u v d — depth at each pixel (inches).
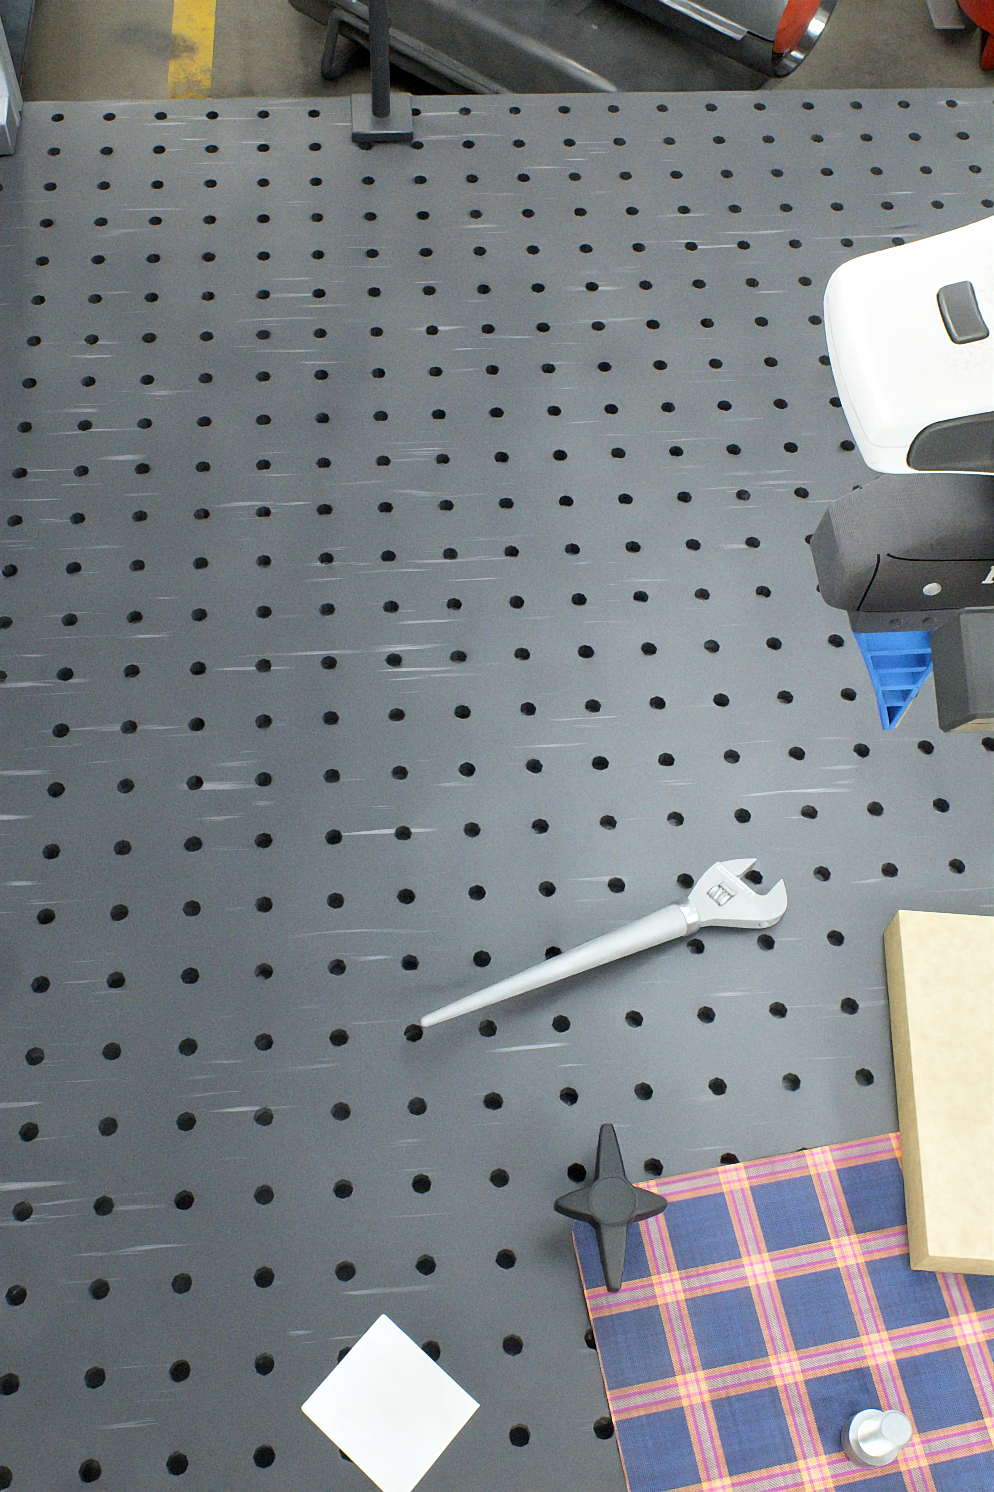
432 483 48.89
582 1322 35.88
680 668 45.59
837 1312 36.17
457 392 50.96
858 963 40.89
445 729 44.15
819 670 45.76
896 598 19.02
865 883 42.14
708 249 55.07
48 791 42.71
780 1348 35.70
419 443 49.74
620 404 50.99
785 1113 38.68
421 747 43.80
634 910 41.43
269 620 45.87
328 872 41.63
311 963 40.25
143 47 104.24
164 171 56.02
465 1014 39.69
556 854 42.21
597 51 89.59
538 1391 35.06
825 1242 37.00
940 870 42.44
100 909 40.79
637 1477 34.16
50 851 42.05
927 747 44.89
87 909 40.78
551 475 49.26
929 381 15.40
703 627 46.40
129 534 47.32
